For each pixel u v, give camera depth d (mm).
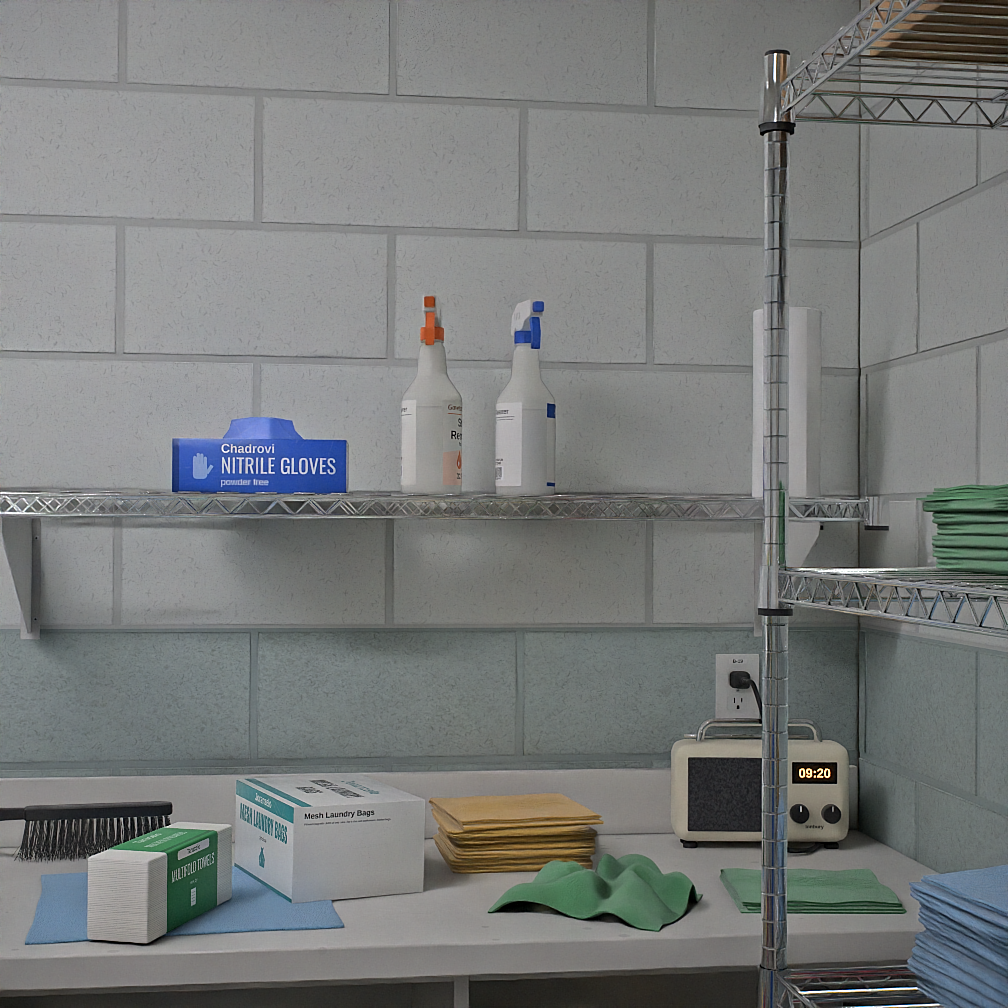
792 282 2556
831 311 2564
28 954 1773
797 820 2353
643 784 2488
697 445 2530
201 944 1820
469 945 1834
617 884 2004
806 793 2369
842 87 2572
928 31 1365
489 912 1975
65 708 2387
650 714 2513
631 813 2485
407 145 2471
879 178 2492
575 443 2502
